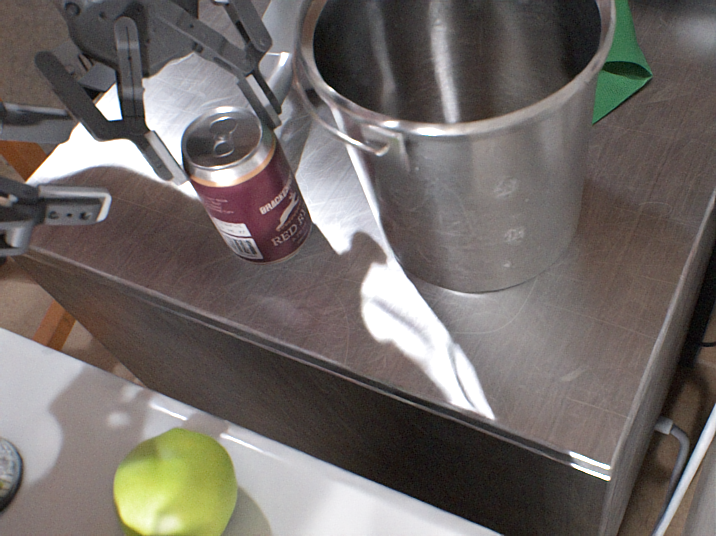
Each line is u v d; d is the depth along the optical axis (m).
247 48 0.534
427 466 0.699
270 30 0.709
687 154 0.651
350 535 0.476
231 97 0.703
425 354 0.568
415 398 0.559
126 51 0.488
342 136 0.446
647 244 0.608
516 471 0.607
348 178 0.652
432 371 0.562
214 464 0.446
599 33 0.485
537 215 0.526
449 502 0.778
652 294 0.586
